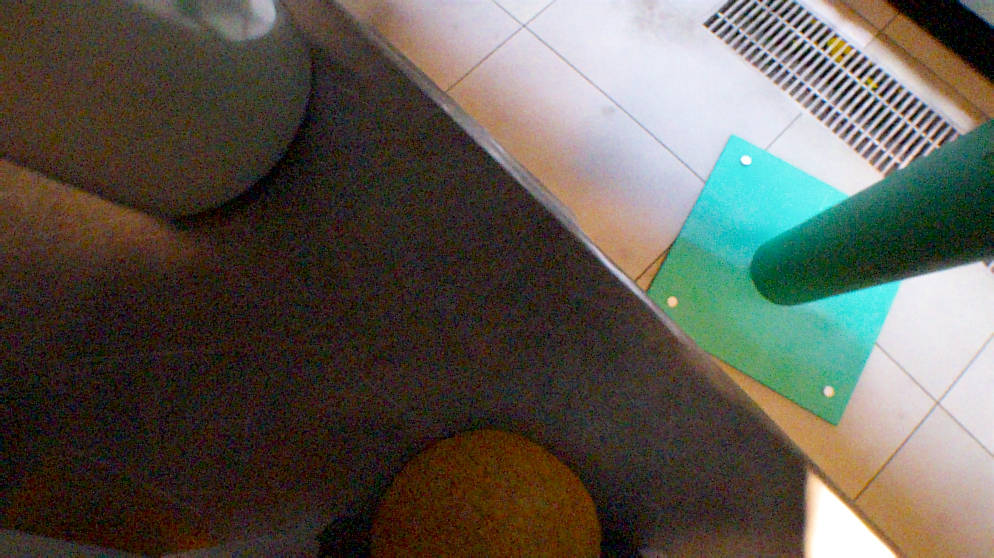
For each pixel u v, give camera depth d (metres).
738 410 0.102
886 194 0.555
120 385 0.114
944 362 0.880
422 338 0.111
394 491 0.080
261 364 0.113
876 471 0.852
